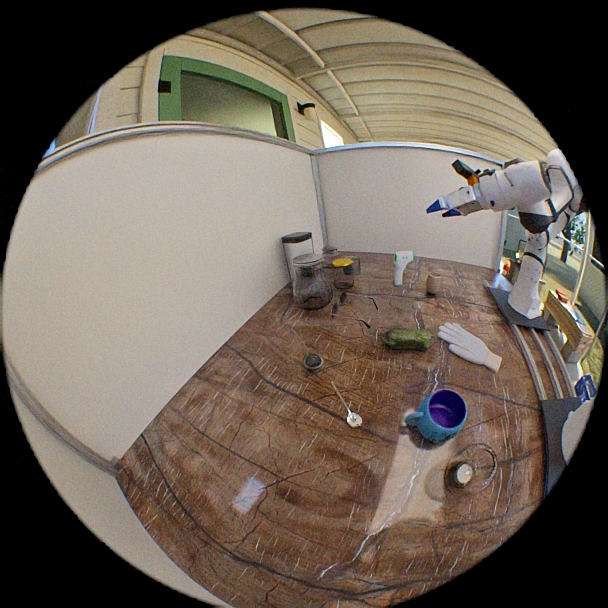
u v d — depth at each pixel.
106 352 0.259
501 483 0.096
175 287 0.431
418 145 0.628
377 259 1.071
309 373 0.469
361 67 0.467
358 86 0.767
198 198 0.429
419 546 0.083
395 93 0.773
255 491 0.234
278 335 0.617
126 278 0.298
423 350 0.453
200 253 0.487
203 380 0.487
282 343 0.581
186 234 0.429
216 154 0.423
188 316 0.482
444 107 0.695
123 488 0.157
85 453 0.122
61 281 0.140
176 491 0.207
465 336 0.435
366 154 0.825
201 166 0.396
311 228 1.102
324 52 0.332
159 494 0.187
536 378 0.207
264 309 0.772
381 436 0.298
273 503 0.213
